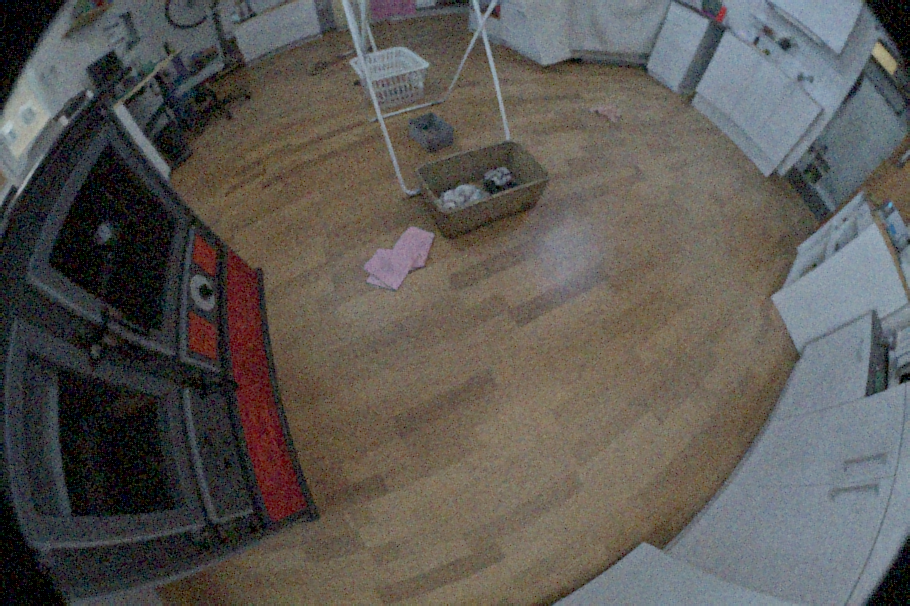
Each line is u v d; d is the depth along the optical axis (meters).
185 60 1.590
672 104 1.711
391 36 2.041
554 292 0.939
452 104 1.400
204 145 1.357
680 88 1.790
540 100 1.466
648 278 0.978
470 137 1.264
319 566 0.562
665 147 1.375
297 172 1.164
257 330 0.771
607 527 0.636
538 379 0.824
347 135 1.275
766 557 0.229
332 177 1.142
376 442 0.737
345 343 0.849
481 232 1.028
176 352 0.403
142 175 0.336
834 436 0.298
